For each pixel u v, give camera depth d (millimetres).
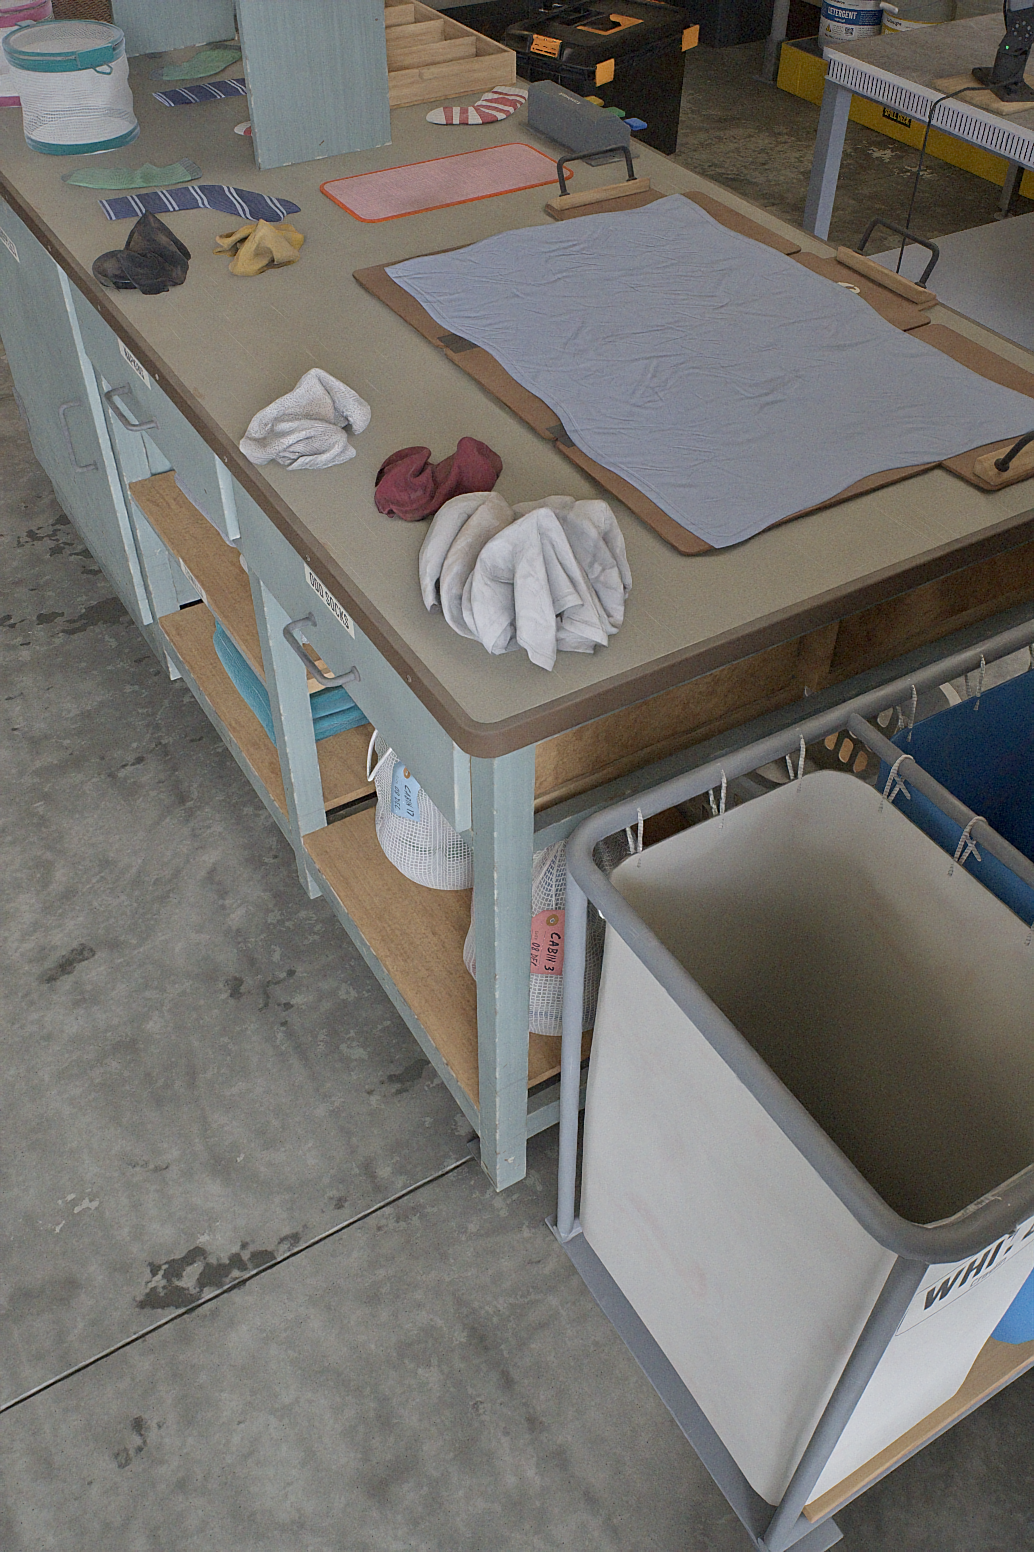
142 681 2483
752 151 4497
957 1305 1039
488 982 1437
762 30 5376
